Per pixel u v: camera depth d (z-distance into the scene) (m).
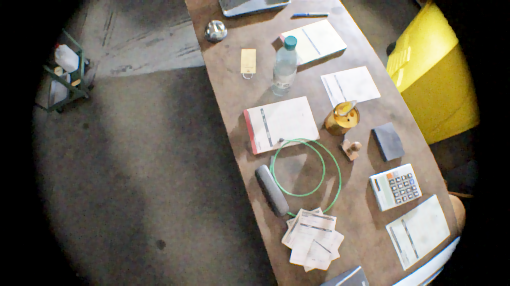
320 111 0.630
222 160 1.551
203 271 1.338
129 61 1.817
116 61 1.822
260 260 1.357
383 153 0.580
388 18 1.950
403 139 0.603
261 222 0.543
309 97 0.643
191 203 1.466
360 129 0.613
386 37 1.874
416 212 0.541
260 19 0.734
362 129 0.613
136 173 1.528
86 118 1.662
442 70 0.903
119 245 1.379
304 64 0.676
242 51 0.693
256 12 0.733
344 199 0.557
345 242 0.526
